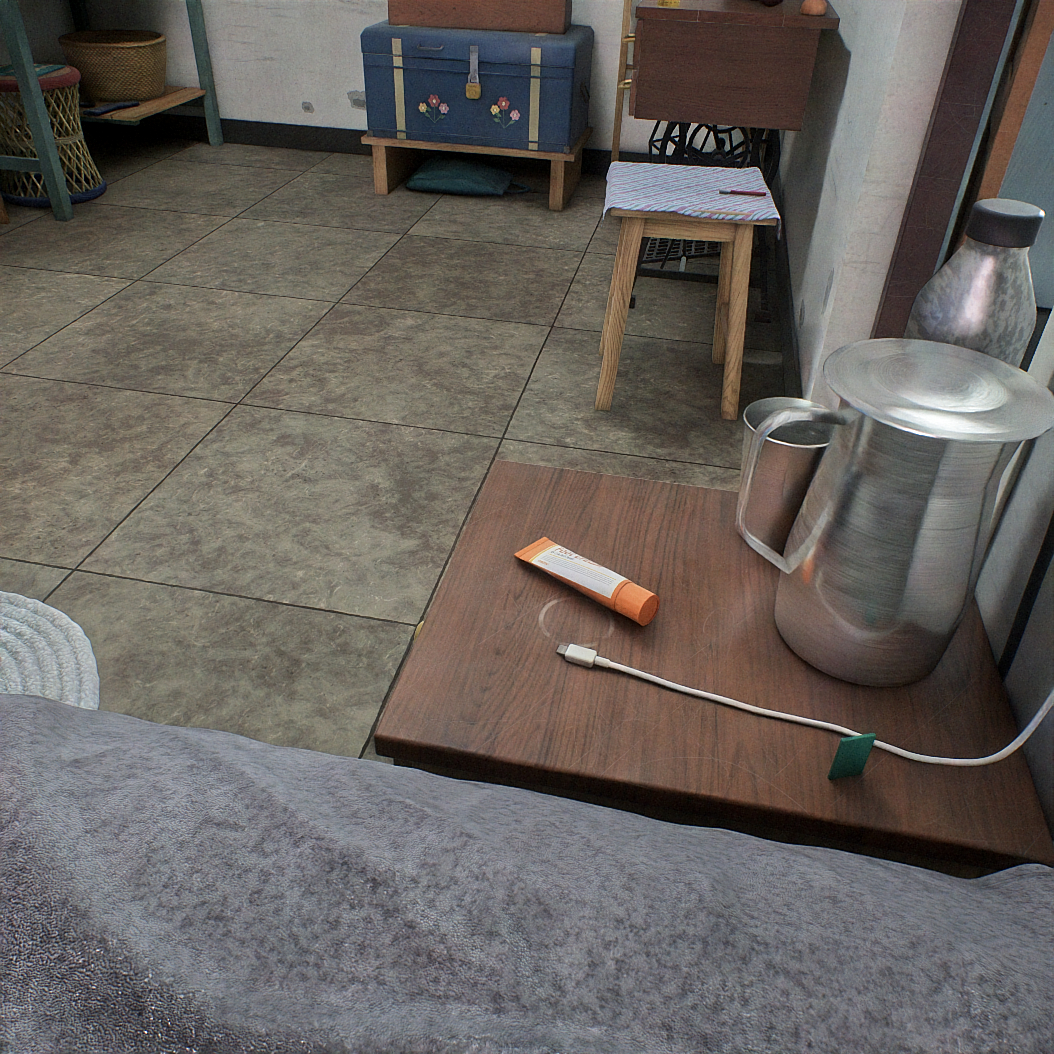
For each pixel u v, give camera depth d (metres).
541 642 0.623
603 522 0.741
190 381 2.088
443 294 2.566
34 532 1.603
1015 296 0.572
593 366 2.218
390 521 1.664
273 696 1.305
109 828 0.327
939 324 0.589
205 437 1.887
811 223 2.190
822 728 0.567
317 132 3.765
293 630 1.419
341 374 2.141
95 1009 0.273
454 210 3.206
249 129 3.815
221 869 0.315
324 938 0.295
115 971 0.279
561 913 0.306
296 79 3.670
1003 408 0.501
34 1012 0.274
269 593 1.489
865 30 1.771
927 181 1.493
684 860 0.347
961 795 0.528
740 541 0.725
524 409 2.029
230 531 1.624
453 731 0.556
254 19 3.569
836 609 0.570
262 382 2.095
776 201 3.198
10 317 2.346
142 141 3.855
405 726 0.558
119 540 1.592
